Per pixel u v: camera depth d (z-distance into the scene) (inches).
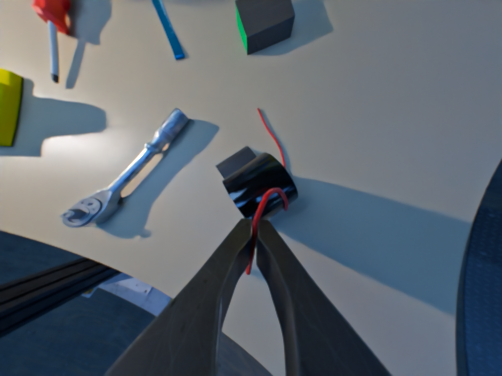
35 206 9.68
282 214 9.13
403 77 10.63
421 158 9.58
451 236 8.75
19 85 11.01
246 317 8.17
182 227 9.16
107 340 36.22
